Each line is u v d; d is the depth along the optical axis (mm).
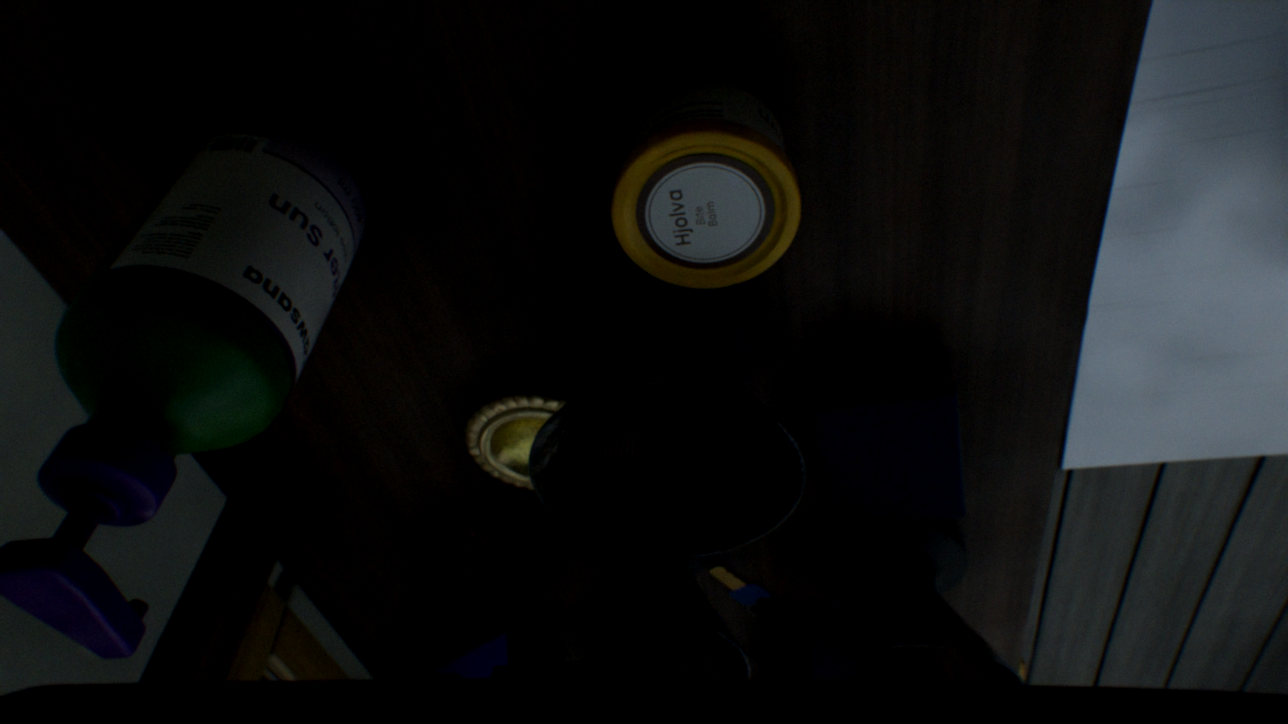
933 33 335
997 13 329
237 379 299
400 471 541
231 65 364
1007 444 488
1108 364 588
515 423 487
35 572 246
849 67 346
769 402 478
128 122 386
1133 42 334
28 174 408
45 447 516
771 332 443
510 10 340
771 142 320
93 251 437
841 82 350
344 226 364
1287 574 1794
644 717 120
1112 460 652
